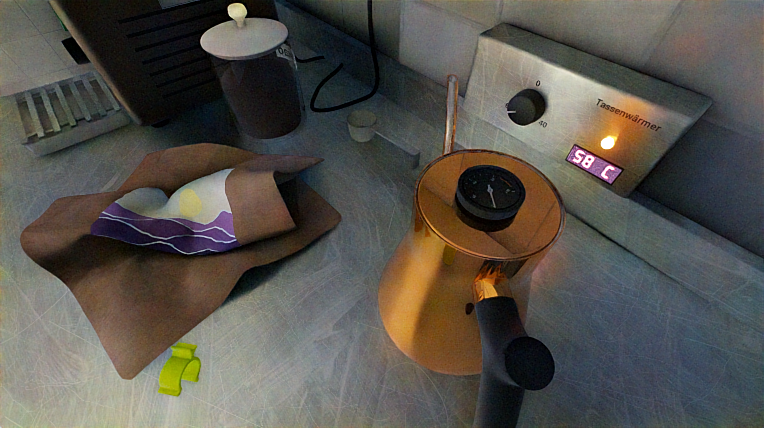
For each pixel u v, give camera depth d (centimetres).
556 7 30.9
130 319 30.3
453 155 22.6
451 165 21.9
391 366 28.8
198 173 43.0
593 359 29.1
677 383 27.9
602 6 28.3
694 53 25.4
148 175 42.2
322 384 28.0
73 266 34.1
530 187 20.6
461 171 21.5
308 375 28.4
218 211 35.5
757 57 23.1
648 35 26.9
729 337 30.2
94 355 29.7
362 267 35.1
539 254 17.5
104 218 31.4
